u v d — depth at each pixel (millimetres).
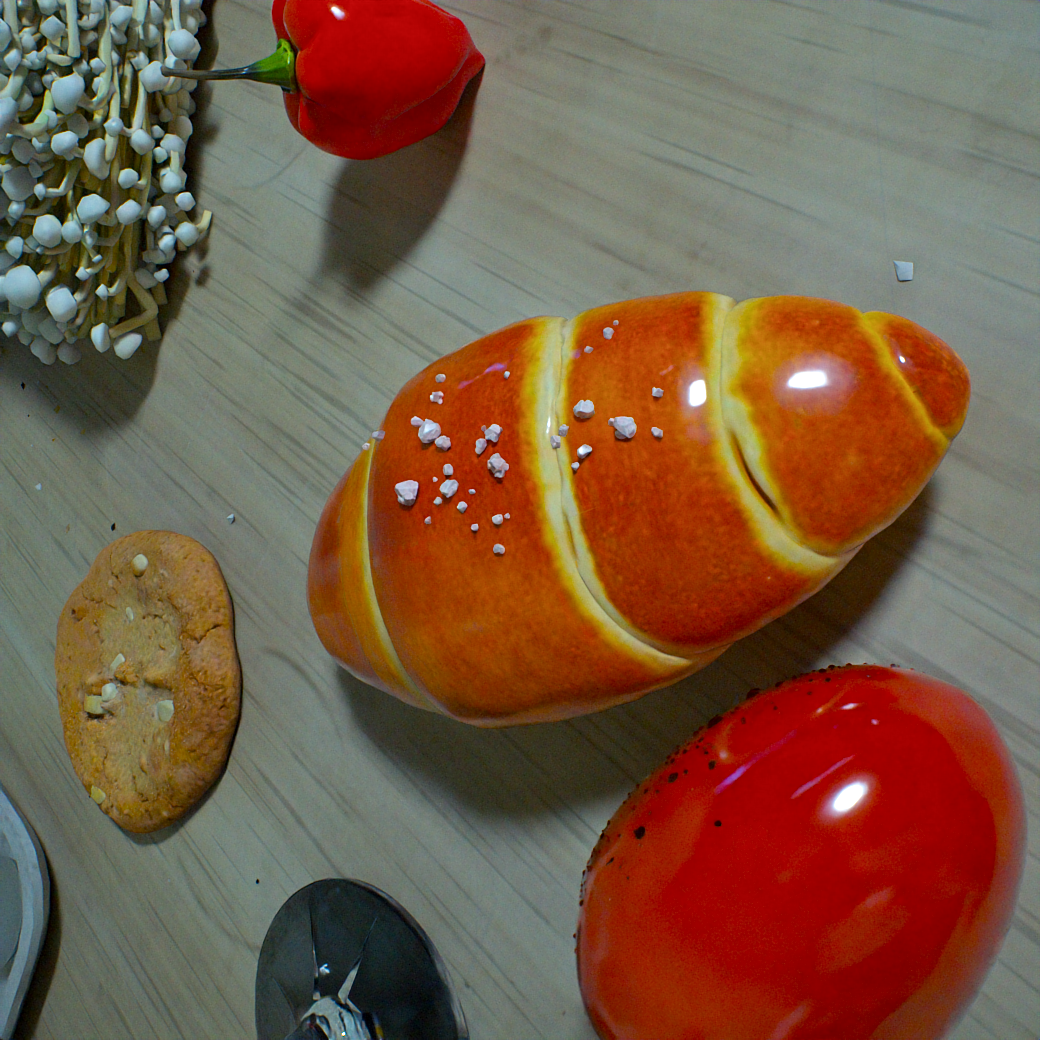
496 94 223
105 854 304
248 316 274
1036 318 152
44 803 328
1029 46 154
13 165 258
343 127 207
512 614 153
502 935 208
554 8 214
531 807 206
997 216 156
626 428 142
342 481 196
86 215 256
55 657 309
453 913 217
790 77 179
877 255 167
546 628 151
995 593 153
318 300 256
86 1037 304
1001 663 152
